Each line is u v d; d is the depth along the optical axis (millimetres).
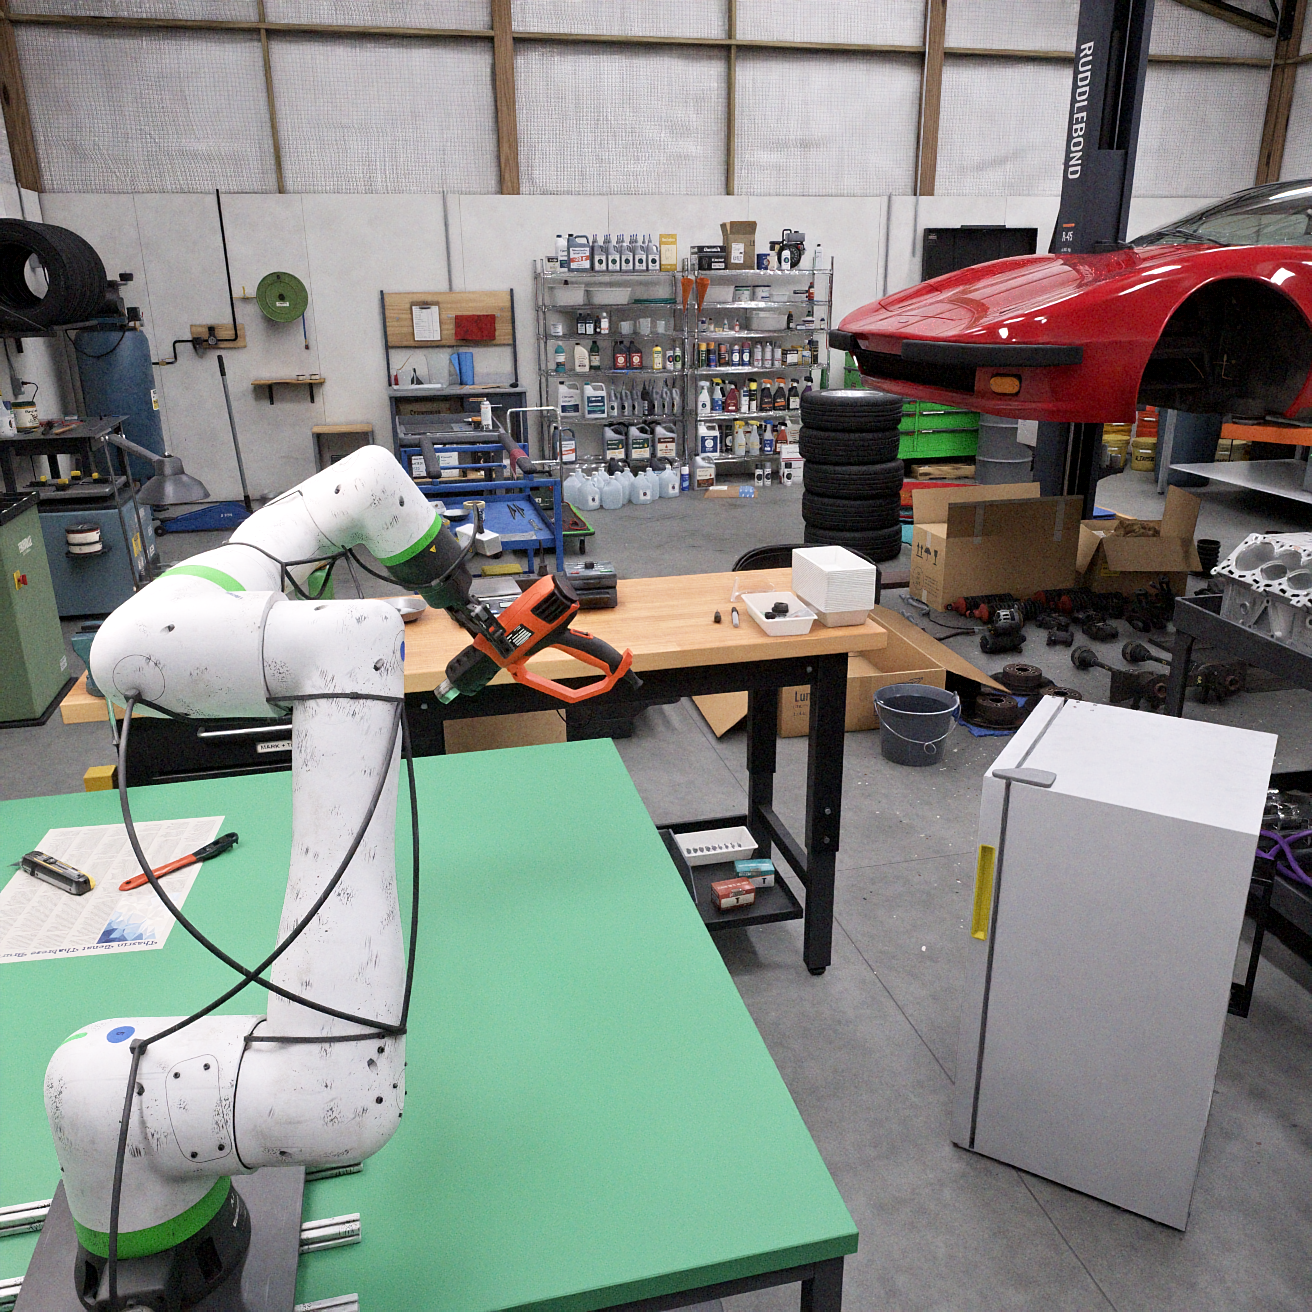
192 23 8045
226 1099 936
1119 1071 2044
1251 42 10065
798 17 9101
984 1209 2142
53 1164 1201
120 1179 866
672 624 2604
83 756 4251
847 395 7066
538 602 1583
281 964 982
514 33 8552
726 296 9168
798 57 9207
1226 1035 2621
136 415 8216
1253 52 10104
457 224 8882
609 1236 1102
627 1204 1140
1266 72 10204
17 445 6645
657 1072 1329
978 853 2068
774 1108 1269
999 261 5131
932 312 4458
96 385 8075
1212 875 1852
